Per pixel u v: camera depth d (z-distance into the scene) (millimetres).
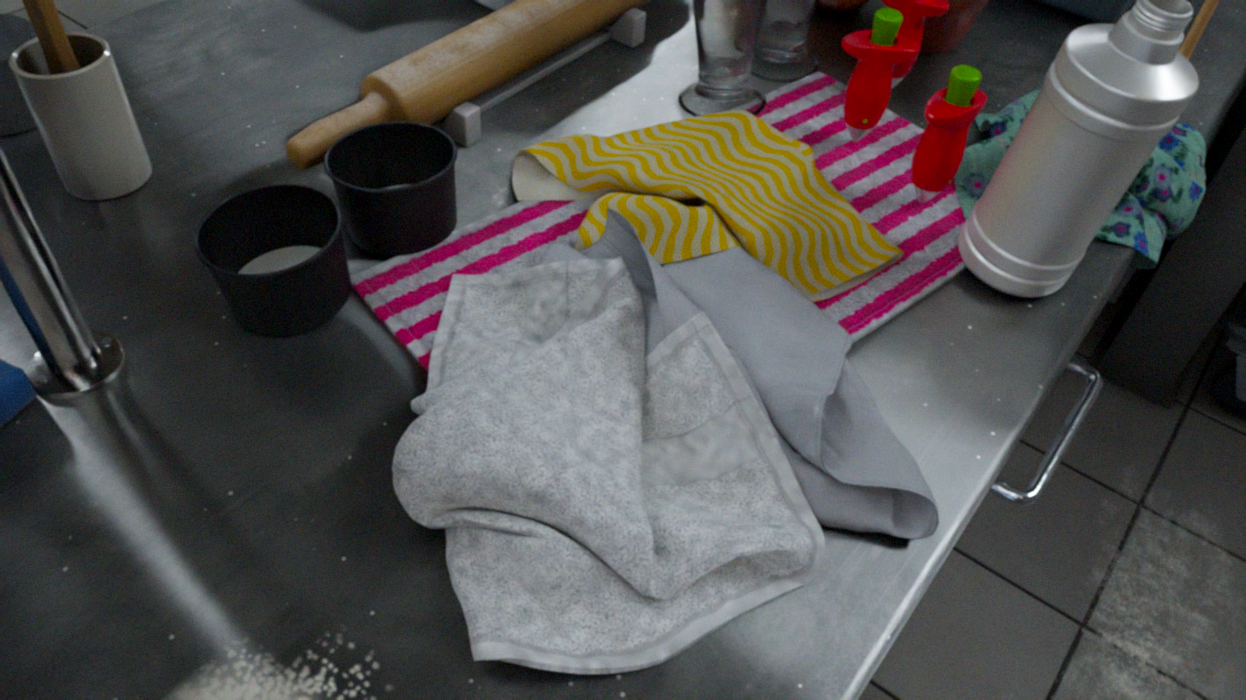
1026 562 1586
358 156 688
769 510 529
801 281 659
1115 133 563
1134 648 1485
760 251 653
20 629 468
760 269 634
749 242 653
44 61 666
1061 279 666
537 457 485
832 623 494
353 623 480
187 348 602
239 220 627
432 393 543
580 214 710
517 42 782
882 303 660
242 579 493
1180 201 757
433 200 648
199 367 592
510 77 795
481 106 797
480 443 490
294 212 640
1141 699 1431
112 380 581
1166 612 1536
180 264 655
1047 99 589
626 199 675
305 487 535
